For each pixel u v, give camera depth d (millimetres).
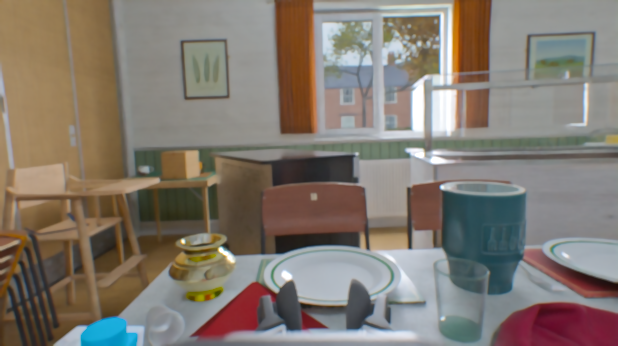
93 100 2865
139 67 3352
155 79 3365
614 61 3396
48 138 2346
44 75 2331
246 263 754
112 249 3090
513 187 604
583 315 452
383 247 2920
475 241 562
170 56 3344
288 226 1312
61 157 2464
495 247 552
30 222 2172
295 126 3326
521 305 542
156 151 3432
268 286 627
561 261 649
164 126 3413
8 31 2065
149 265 2677
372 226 3518
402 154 3461
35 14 2277
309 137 3440
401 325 497
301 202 1323
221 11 3307
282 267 671
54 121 2408
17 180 1617
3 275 1334
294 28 3242
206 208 2512
